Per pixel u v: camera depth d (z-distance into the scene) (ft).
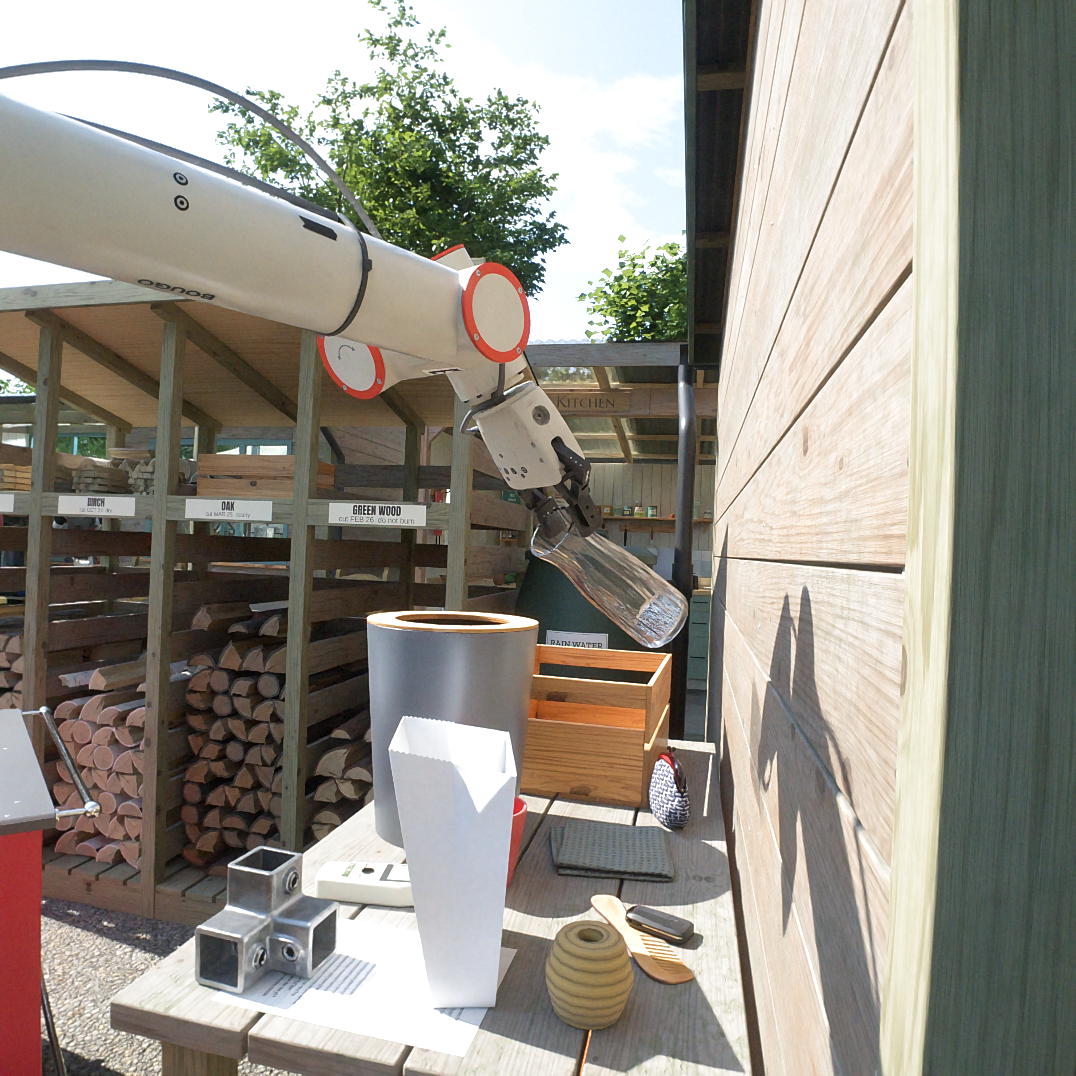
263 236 1.415
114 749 7.785
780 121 2.536
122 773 7.709
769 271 2.801
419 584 9.725
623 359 15.207
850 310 1.269
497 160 75.692
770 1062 1.835
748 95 4.518
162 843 7.386
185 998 2.051
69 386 9.702
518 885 2.890
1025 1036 0.694
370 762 7.223
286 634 7.402
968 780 0.712
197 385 9.342
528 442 2.460
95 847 7.792
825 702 1.384
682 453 8.575
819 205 1.626
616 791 3.869
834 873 1.204
